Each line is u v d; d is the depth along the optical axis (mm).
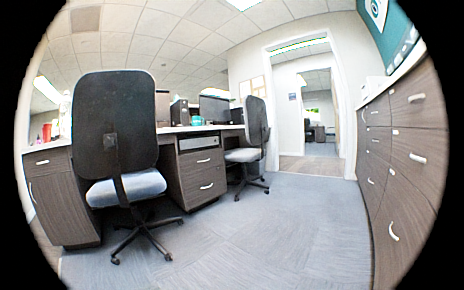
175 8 989
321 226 651
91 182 606
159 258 489
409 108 137
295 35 1355
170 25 1305
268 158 2021
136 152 460
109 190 417
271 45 1655
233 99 2134
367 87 686
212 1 989
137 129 463
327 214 752
